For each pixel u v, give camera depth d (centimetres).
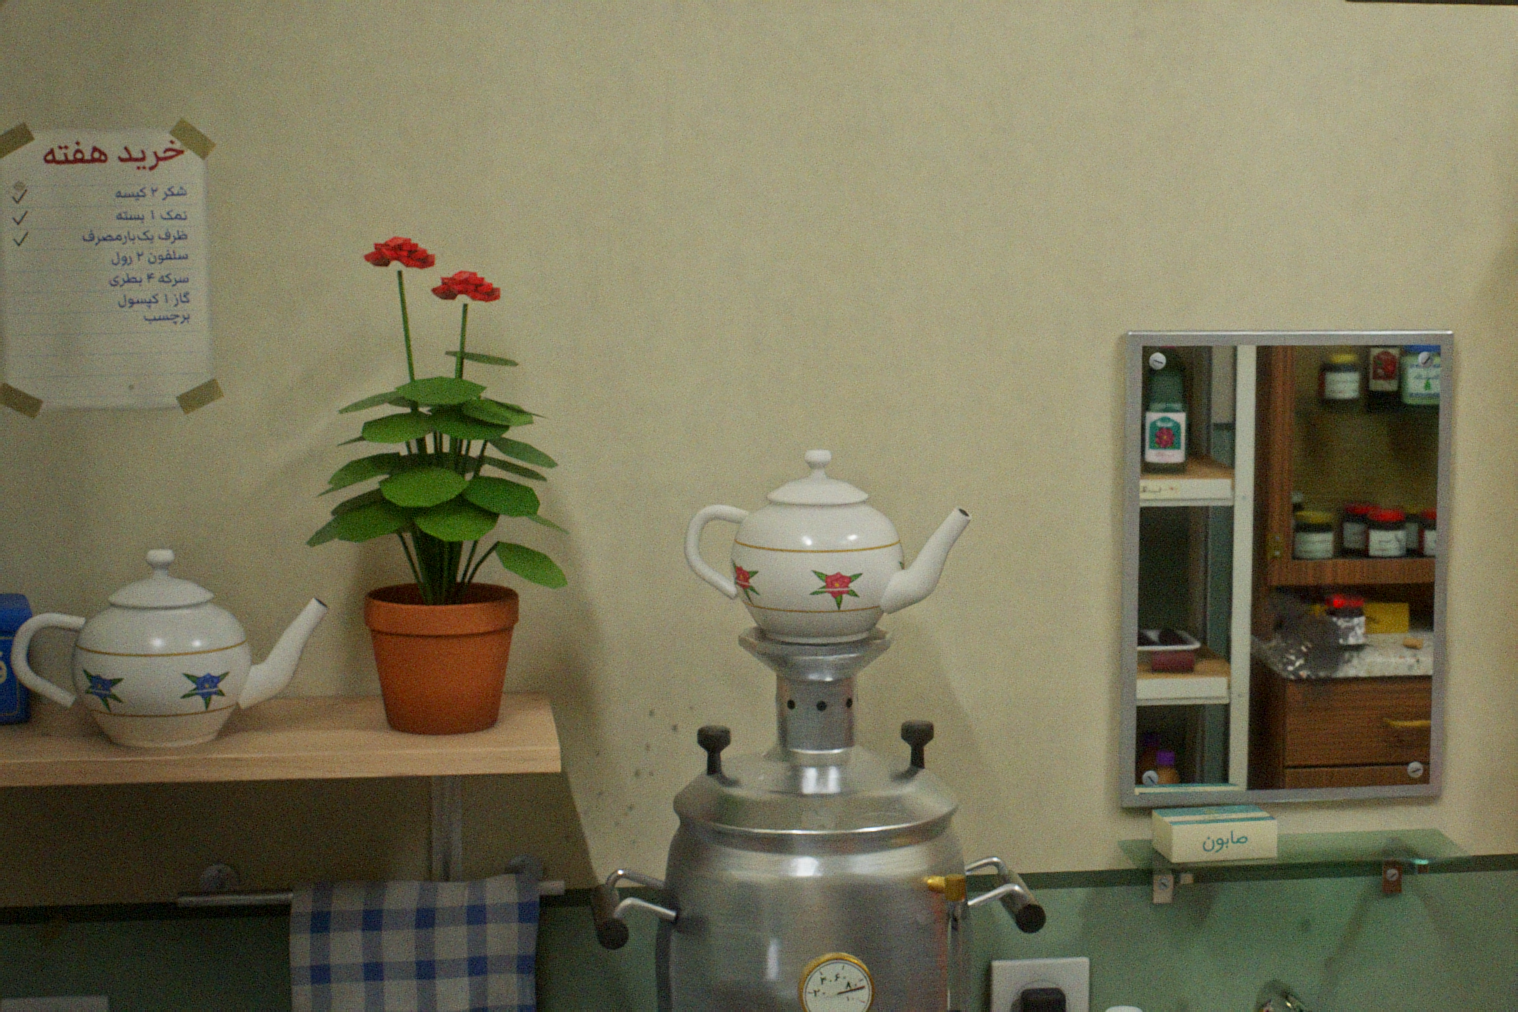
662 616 276.9
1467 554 291.3
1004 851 285.3
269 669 254.6
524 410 258.9
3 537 264.8
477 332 271.2
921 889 255.6
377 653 257.8
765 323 276.1
